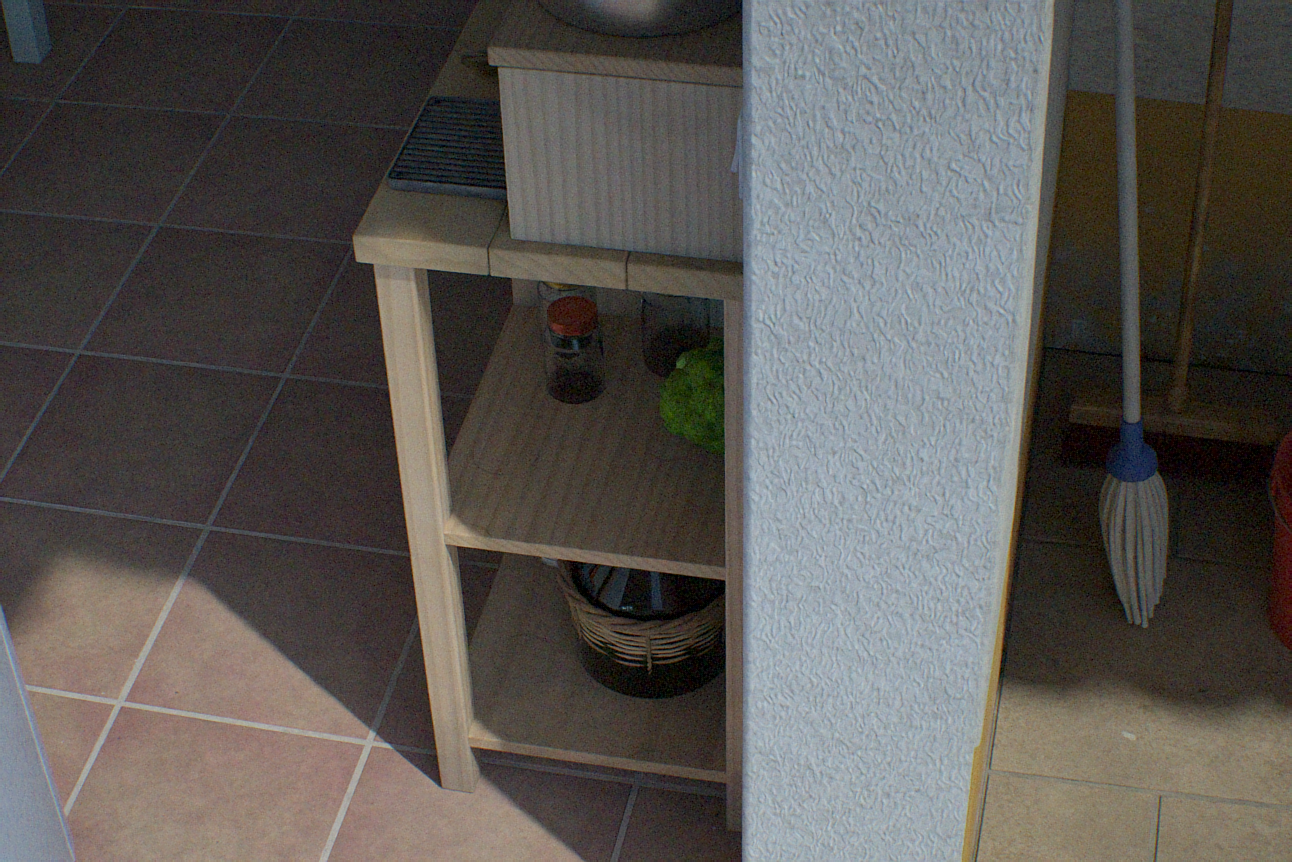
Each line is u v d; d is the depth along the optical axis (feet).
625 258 7.694
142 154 13.538
